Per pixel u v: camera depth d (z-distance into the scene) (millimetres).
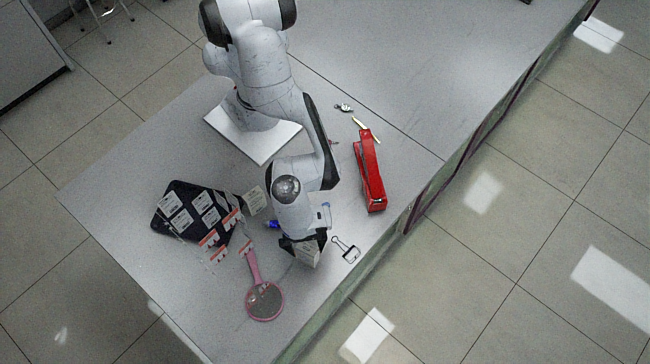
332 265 1409
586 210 2474
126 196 1523
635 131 2697
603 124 2722
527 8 1892
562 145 2660
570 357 2140
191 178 1551
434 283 2304
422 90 1708
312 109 1053
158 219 1477
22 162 2649
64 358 2163
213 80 1740
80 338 2204
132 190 1533
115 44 3052
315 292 1372
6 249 2411
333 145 1604
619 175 2567
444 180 2249
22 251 2405
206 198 1269
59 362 2156
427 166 1562
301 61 1778
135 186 1540
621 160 2610
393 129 1631
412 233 2426
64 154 2671
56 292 2305
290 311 1348
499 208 2485
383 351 2161
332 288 1377
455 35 1829
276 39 969
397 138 1614
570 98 2810
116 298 2288
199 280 1393
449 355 2150
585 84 2857
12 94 2694
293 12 1017
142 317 2245
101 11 3192
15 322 2241
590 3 2838
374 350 2164
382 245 2214
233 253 1430
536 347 2162
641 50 2977
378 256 2248
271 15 1000
